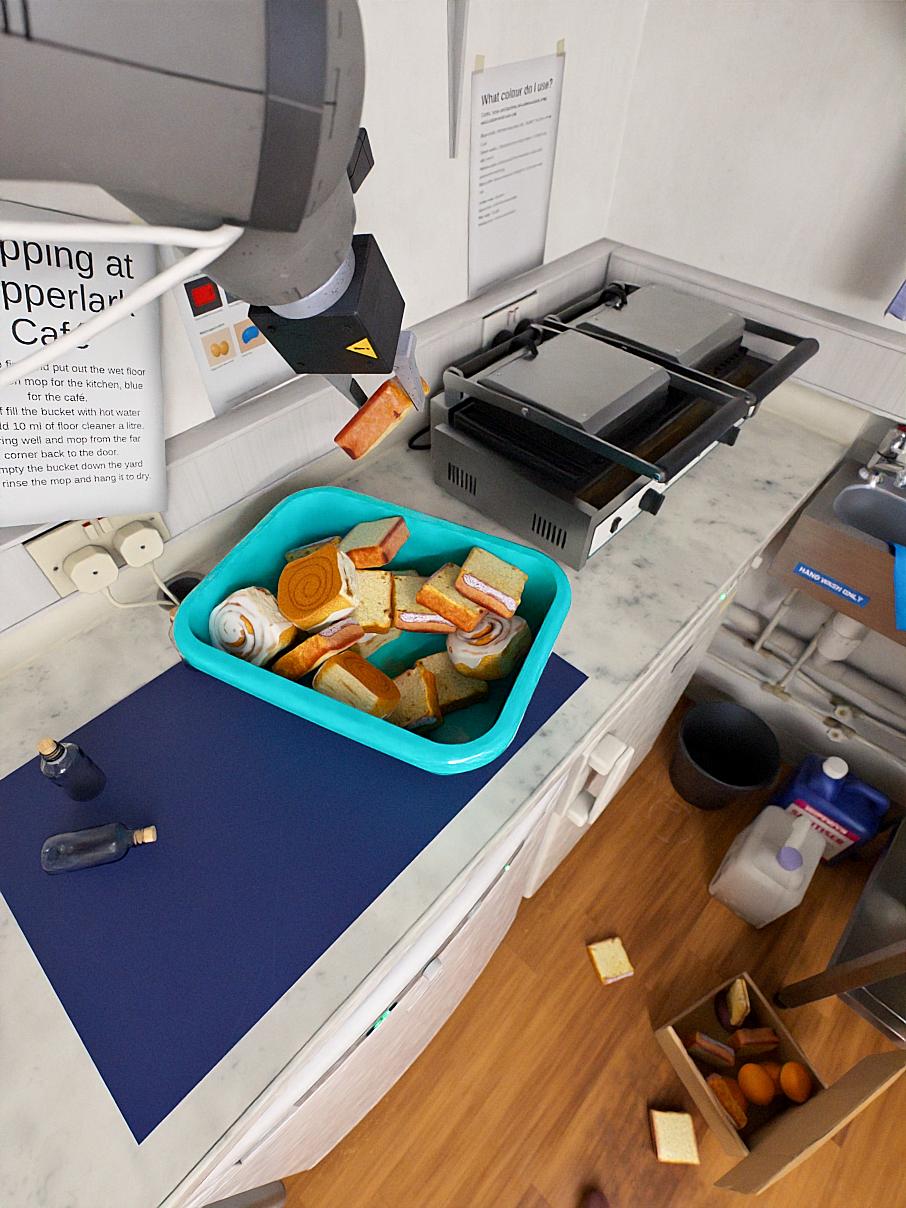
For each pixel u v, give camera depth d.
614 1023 1.300
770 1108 1.211
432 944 0.643
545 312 1.154
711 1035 1.287
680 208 1.115
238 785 0.690
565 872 1.498
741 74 0.951
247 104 0.213
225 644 0.686
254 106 0.215
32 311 0.582
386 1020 0.674
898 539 1.100
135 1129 0.500
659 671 0.921
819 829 1.442
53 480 0.651
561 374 0.886
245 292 0.346
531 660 0.633
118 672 0.789
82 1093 0.516
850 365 1.023
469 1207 1.117
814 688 1.462
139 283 0.636
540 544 0.910
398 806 0.677
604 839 1.551
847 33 0.847
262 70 0.210
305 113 0.223
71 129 0.189
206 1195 0.569
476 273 1.021
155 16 0.182
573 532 0.846
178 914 0.604
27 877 0.625
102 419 0.662
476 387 0.894
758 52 0.923
